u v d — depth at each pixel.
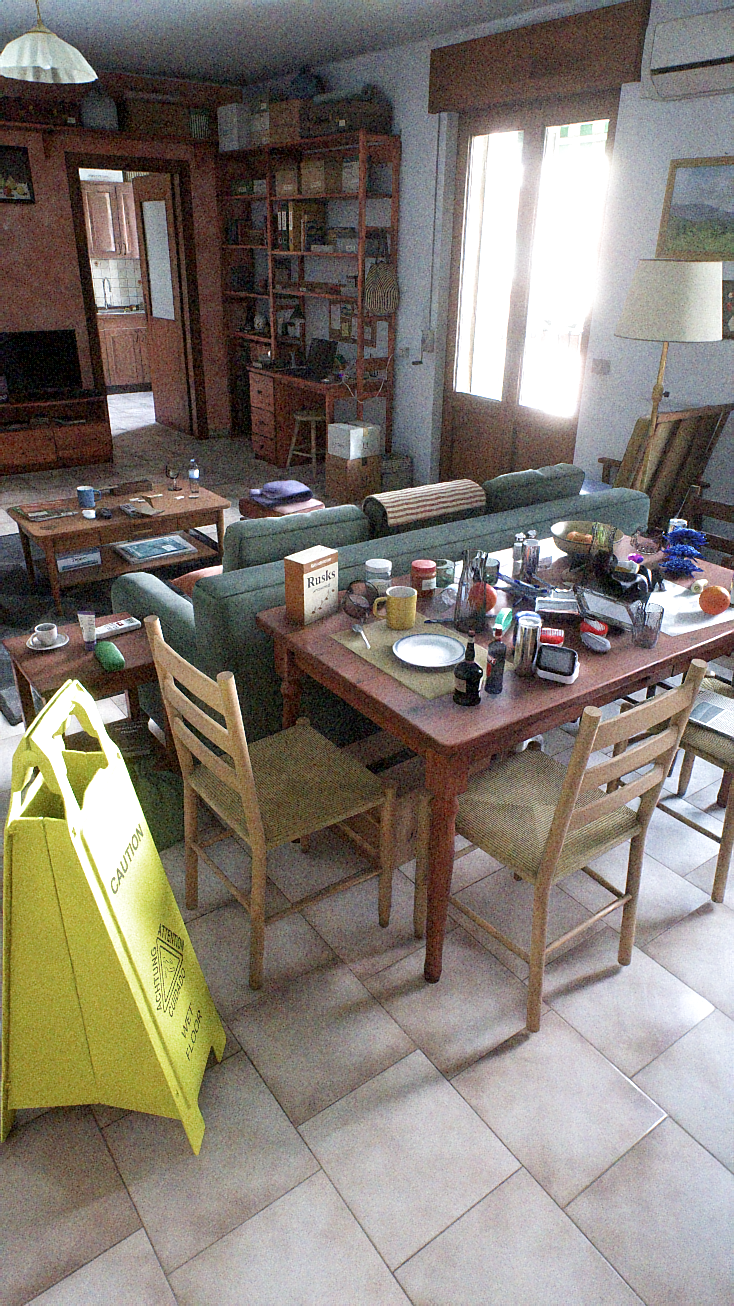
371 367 5.879
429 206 5.271
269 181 6.106
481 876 2.393
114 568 4.151
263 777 2.042
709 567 2.572
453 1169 1.634
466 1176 1.623
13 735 3.029
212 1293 1.435
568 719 1.963
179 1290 1.439
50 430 6.318
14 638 2.475
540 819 1.907
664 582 2.448
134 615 2.717
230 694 1.612
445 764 1.718
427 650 1.998
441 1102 1.762
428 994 2.014
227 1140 1.680
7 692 3.303
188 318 7.072
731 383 3.953
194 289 6.978
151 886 1.570
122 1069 1.583
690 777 2.731
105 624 2.518
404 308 5.710
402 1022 1.940
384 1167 1.636
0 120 5.690
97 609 4.052
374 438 5.741
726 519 2.882
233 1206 1.565
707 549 4.283
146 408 8.889
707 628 2.159
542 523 2.881
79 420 6.474
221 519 4.283
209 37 5.022
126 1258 1.483
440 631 2.109
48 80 3.858
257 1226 1.534
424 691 1.825
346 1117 1.728
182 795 2.440
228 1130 1.699
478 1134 1.700
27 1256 1.483
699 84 3.591
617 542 2.560
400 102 5.246
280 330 6.939
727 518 2.878
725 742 2.213
